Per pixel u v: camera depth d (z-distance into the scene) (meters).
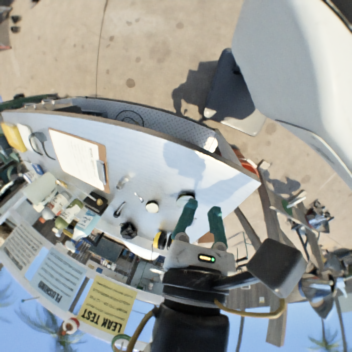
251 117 0.515
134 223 0.586
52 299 0.288
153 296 0.489
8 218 2.081
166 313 0.058
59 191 0.607
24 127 0.247
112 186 0.405
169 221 0.481
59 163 0.383
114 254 3.813
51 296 0.294
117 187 0.341
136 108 0.669
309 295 0.239
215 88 0.463
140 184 0.361
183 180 0.311
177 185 0.329
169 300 0.073
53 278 0.357
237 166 0.266
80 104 0.668
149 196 0.393
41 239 0.446
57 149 0.321
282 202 0.667
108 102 0.652
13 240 0.338
